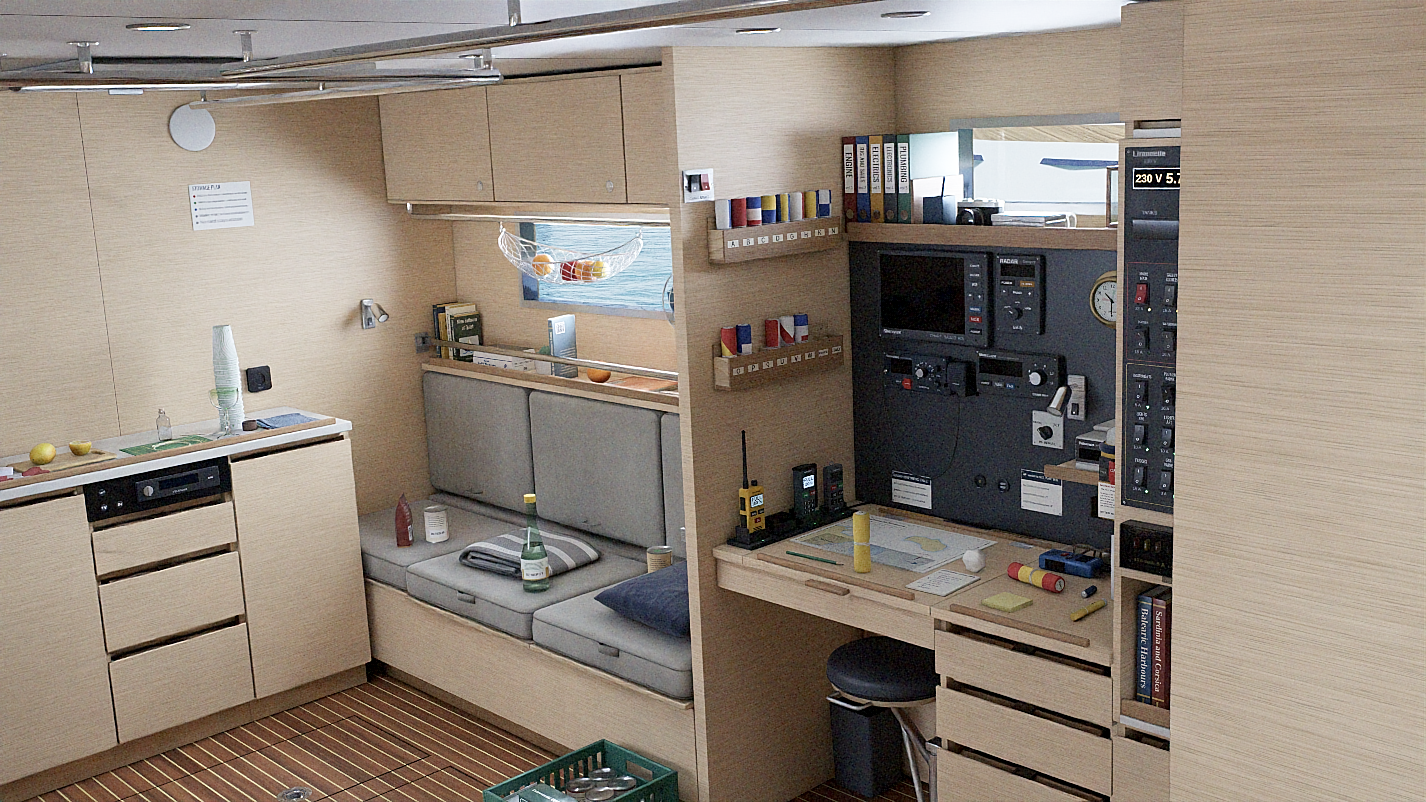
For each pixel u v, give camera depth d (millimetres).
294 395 4898
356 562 4638
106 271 4408
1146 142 2486
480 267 5193
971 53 3614
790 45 3449
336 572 4590
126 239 4440
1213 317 900
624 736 3809
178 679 4255
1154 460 2571
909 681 3313
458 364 5059
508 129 4467
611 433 4446
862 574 3238
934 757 3130
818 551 3424
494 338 5202
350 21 2140
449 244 5272
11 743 3937
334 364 4992
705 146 3336
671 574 3899
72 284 4341
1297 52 835
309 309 4902
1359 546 857
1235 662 929
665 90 3272
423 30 2397
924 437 3652
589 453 4549
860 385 3782
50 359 4320
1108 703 2738
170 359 4579
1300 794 912
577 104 4199
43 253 4273
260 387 4792
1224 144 877
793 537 3548
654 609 3727
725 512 3517
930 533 3519
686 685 3560
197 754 4275
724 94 3361
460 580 4302
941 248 3513
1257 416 890
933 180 3561
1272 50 846
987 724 2965
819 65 3581
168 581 4200
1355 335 838
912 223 3528
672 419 4234
